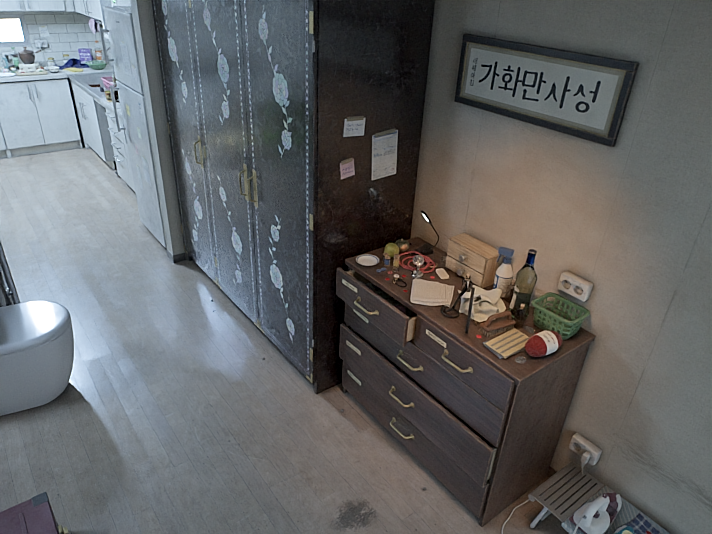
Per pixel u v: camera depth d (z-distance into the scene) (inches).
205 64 111.08
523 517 89.93
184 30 115.05
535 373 73.27
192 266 158.36
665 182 67.34
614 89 68.72
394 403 95.95
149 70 133.10
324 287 101.30
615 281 76.53
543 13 74.26
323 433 104.16
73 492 90.29
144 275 152.70
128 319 133.92
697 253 66.57
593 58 69.48
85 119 225.60
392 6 83.90
